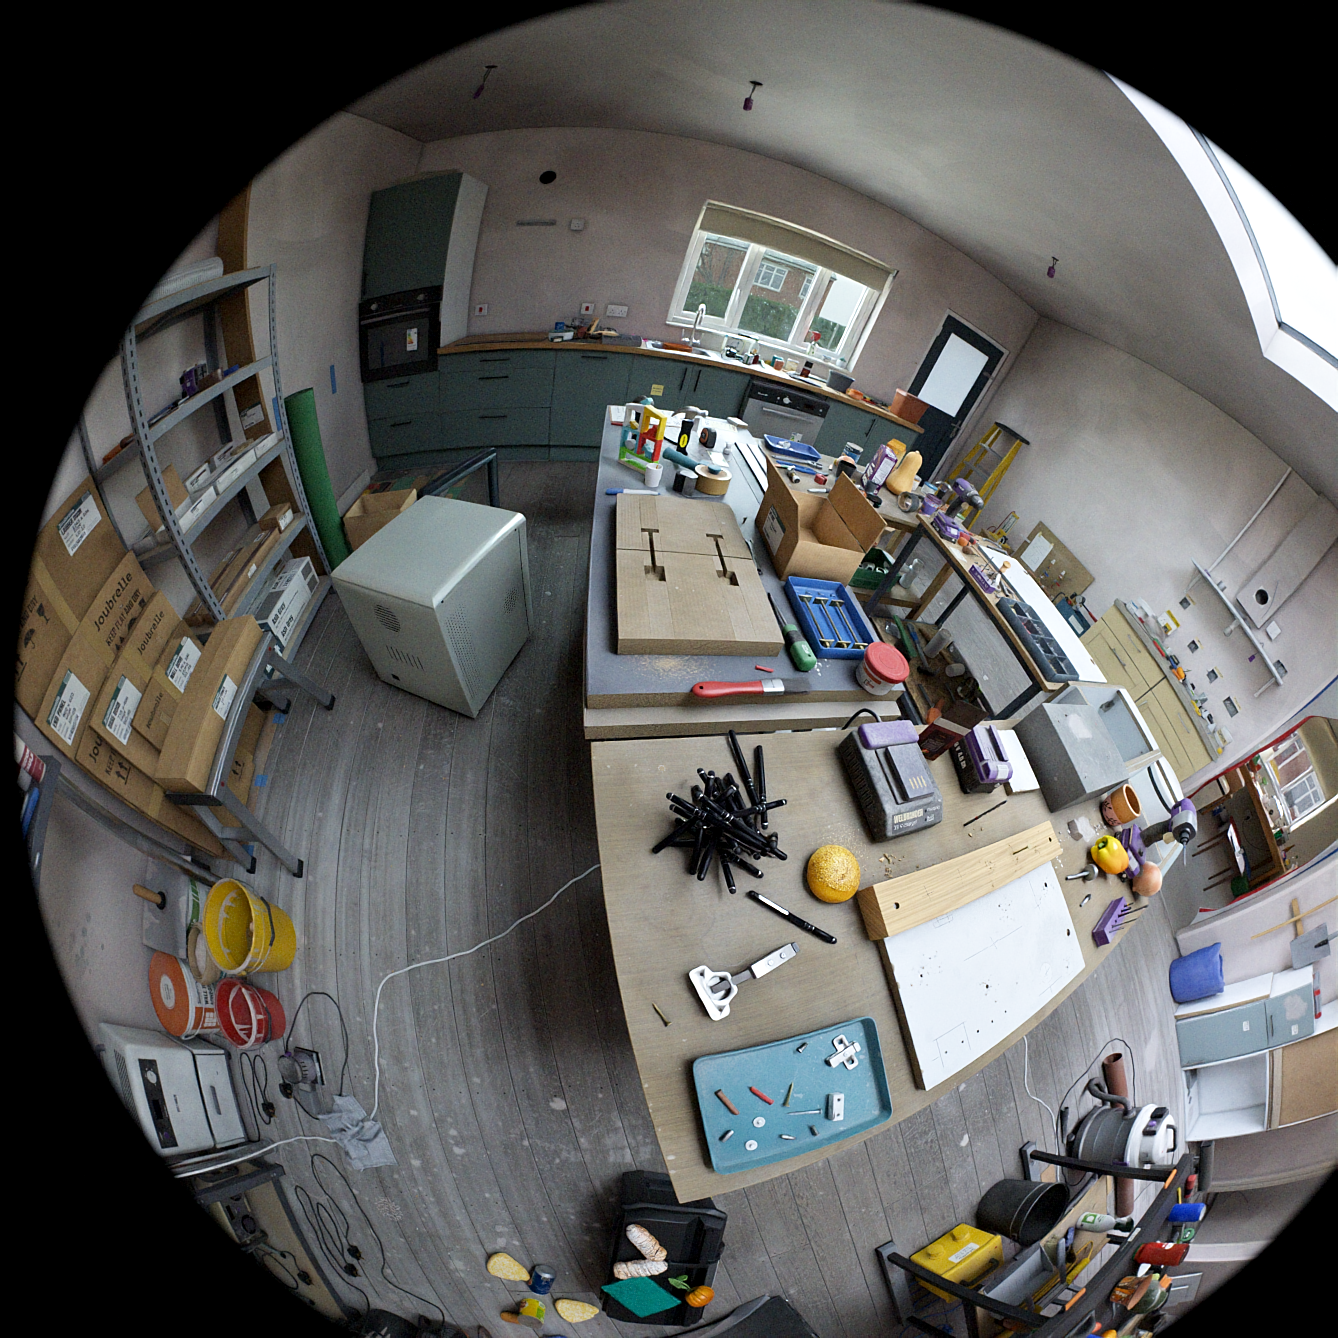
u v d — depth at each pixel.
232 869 0.592
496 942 0.934
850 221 1.470
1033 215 0.658
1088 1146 0.726
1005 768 0.623
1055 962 0.498
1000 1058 1.089
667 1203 0.508
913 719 1.633
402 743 1.130
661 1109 0.296
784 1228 0.603
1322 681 0.811
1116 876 0.679
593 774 0.491
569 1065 0.805
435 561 0.901
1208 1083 0.896
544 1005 0.885
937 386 2.860
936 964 0.456
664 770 0.525
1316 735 1.804
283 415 0.568
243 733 0.762
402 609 0.859
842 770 0.611
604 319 1.944
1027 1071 1.063
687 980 0.390
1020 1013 0.435
